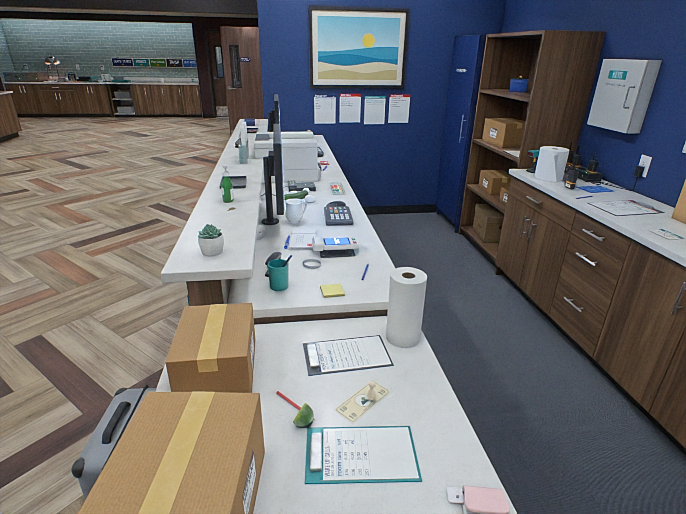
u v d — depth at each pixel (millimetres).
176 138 8975
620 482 1905
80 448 2021
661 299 2038
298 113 4393
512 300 3295
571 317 2689
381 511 874
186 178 6233
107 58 11412
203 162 7125
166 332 2853
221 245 1453
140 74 11678
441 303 3238
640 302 2159
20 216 4741
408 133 4640
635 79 2619
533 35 3150
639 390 2191
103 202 5213
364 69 4291
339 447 1008
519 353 2713
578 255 2534
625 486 1888
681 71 2425
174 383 1096
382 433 1047
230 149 3000
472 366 2593
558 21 3451
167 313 3057
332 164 3324
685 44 2394
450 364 2606
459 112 4208
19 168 6583
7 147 7913
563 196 2671
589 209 2451
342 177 2987
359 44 4187
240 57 8356
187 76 11858
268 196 2118
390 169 4784
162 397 903
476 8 4208
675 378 1984
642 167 2682
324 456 985
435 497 903
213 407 880
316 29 4080
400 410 1121
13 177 6131
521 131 3665
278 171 1823
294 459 981
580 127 3233
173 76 11810
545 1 3604
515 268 3316
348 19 4082
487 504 857
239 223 1729
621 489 1875
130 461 763
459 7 4183
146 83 11196
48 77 11322
